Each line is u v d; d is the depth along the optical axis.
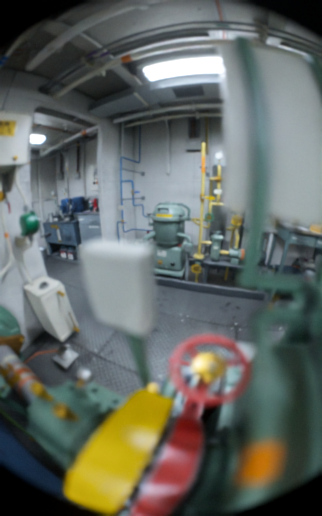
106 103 0.994
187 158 1.882
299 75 0.099
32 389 0.265
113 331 1.194
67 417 0.236
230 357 0.944
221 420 0.359
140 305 0.302
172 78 0.765
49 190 2.635
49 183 2.586
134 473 0.094
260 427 0.082
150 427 0.228
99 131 1.382
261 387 0.124
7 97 0.301
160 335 1.179
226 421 0.351
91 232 2.285
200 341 0.385
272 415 0.089
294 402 0.137
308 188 0.216
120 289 0.303
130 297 0.302
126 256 0.269
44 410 0.261
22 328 0.844
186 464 0.142
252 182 0.247
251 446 0.066
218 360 0.326
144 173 2.136
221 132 1.601
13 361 0.442
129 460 0.126
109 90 0.955
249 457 0.052
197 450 0.186
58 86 0.621
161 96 0.972
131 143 1.953
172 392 0.499
